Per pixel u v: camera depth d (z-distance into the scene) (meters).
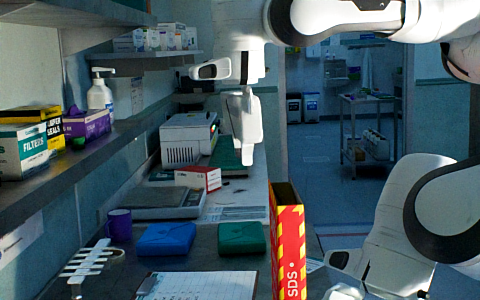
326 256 0.750
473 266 0.589
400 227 0.679
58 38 1.812
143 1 1.710
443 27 0.992
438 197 0.568
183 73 4.456
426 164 0.689
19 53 1.517
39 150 1.108
